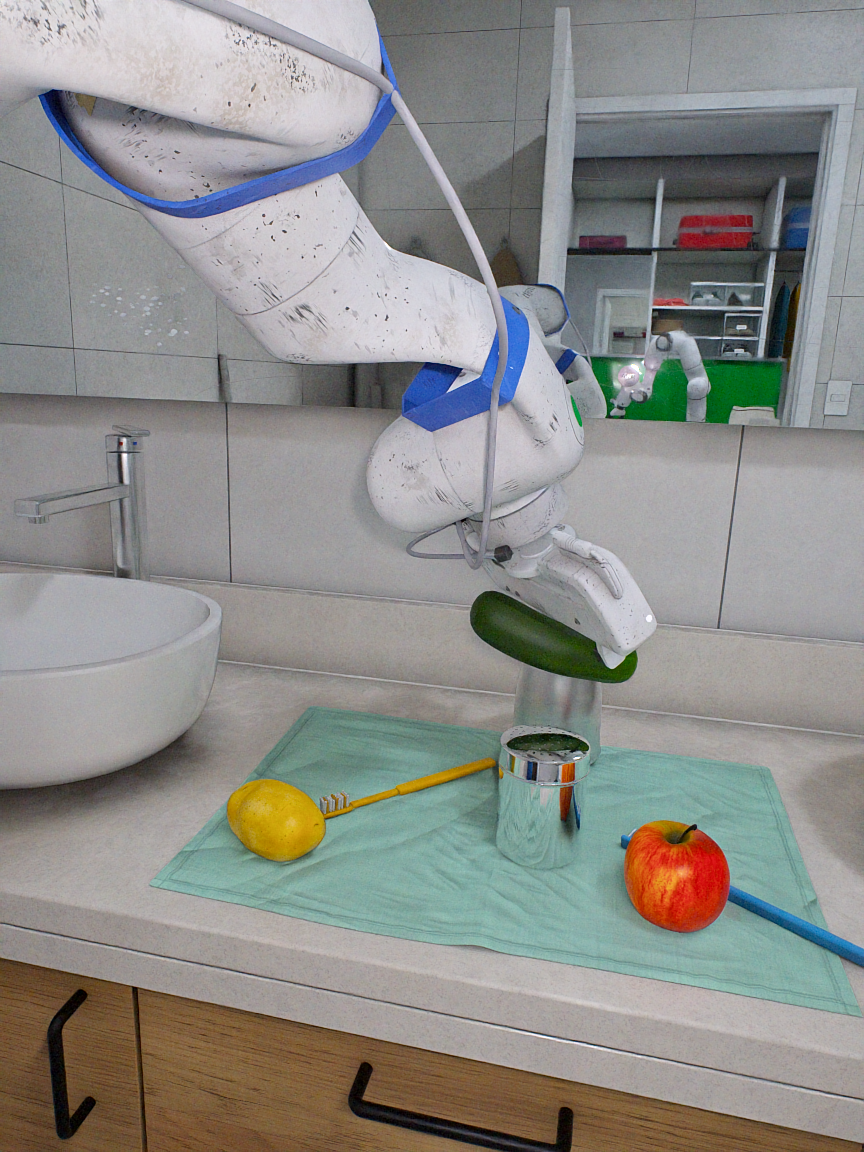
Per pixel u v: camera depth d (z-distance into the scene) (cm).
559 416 46.5
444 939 54.0
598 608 56.6
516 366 43.1
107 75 23.1
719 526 88.9
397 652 98.7
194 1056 60.3
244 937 53.8
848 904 59.3
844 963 53.2
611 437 89.3
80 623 93.7
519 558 64.4
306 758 78.8
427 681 98.6
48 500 80.8
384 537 98.0
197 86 25.1
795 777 78.6
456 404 45.2
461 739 84.2
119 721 67.8
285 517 100.3
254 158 31.2
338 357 41.0
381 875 60.7
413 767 77.7
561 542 58.2
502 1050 51.1
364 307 39.8
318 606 99.7
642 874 54.5
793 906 58.7
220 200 33.0
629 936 54.9
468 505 50.9
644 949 53.7
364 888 59.1
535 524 59.5
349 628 99.4
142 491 95.6
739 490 87.6
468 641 96.3
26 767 65.9
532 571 62.2
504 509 58.8
